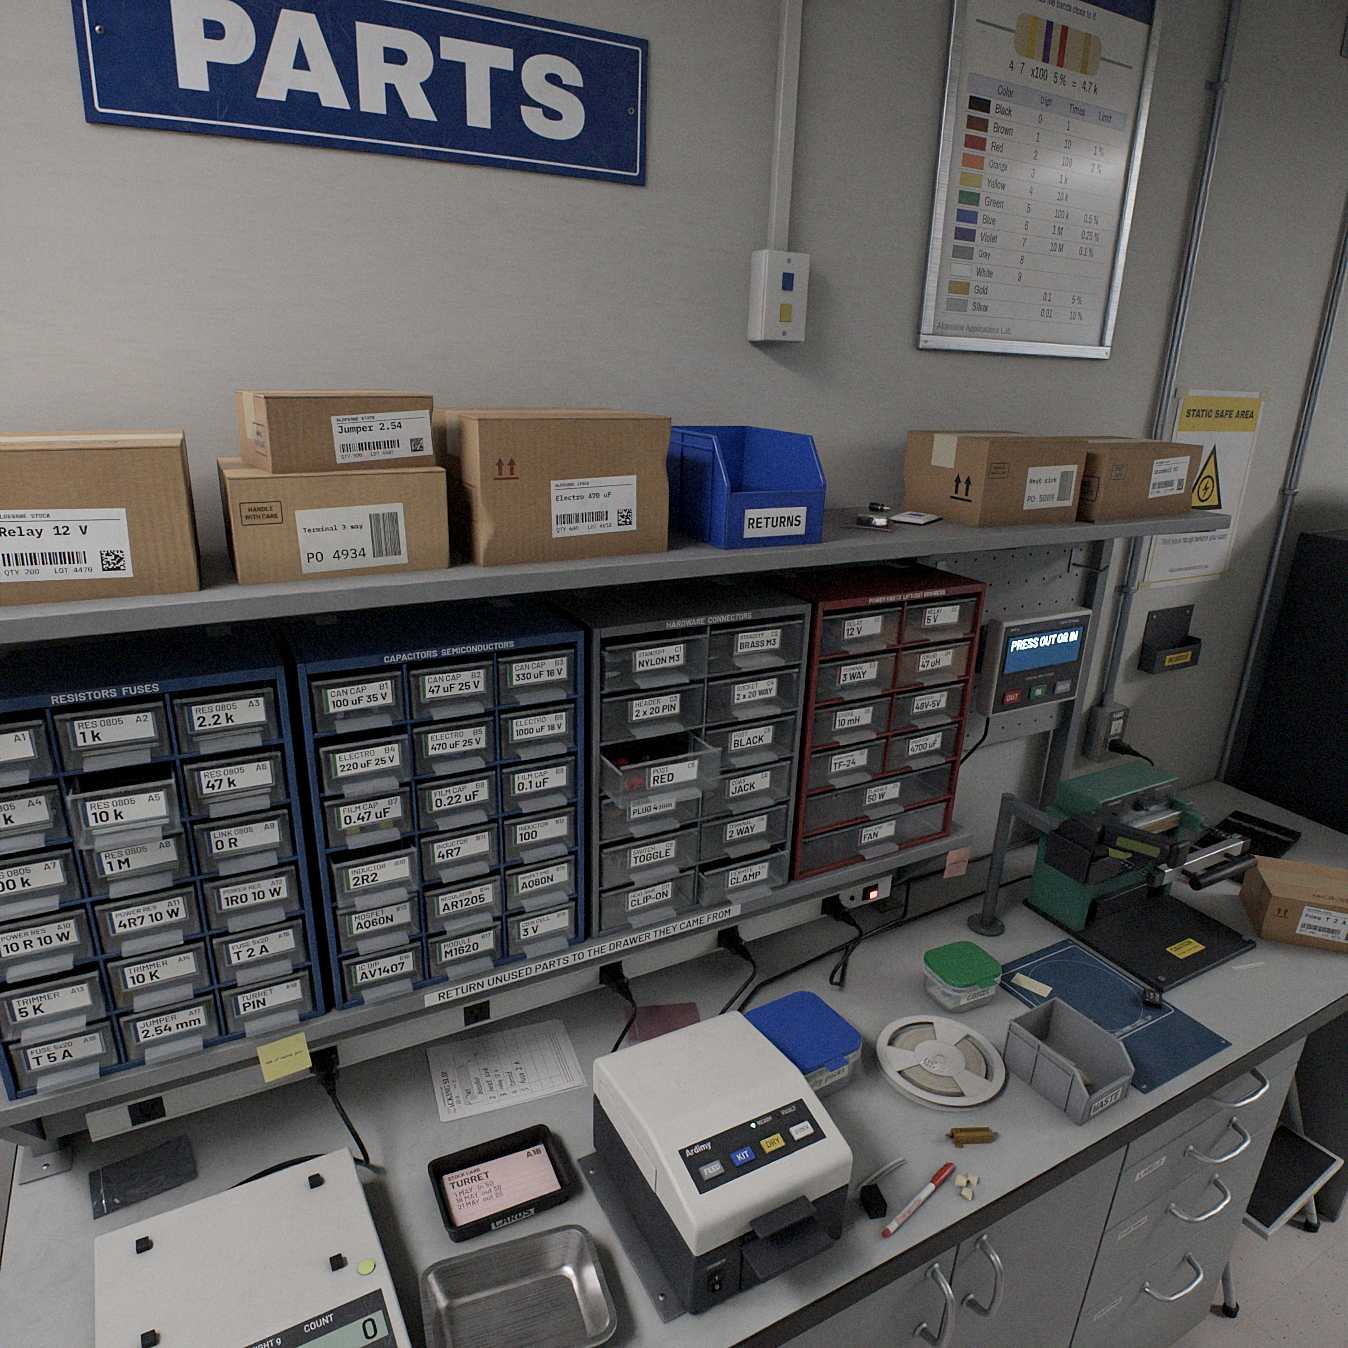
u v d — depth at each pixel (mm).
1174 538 1859
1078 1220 1269
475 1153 1087
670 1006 1382
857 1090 1231
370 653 922
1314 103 1672
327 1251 903
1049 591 1674
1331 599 1986
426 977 1065
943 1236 1029
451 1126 1150
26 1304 901
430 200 1007
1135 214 1532
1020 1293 1253
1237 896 1718
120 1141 1102
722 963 1486
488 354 1090
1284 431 1942
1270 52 1574
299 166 936
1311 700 2051
